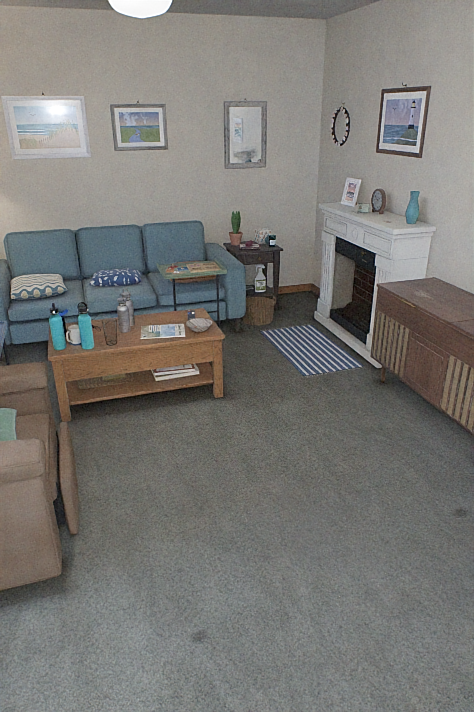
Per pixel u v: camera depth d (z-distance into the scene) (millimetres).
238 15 4362
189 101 4521
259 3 3880
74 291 4246
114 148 4480
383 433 3117
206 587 2119
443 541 2335
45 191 4467
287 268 5431
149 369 3296
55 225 4598
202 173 4794
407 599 2060
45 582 2148
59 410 3385
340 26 4379
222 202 4955
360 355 4109
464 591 2092
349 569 2197
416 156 3640
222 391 3512
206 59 4430
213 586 2123
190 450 2975
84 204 4600
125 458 2911
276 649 1873
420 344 3098
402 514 2493
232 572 2187
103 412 3359
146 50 4273
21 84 4112
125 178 4615
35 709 1691
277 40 4535
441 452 2941
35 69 4100
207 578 2160
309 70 4713
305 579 2152
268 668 1810
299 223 5272
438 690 1737
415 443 3022
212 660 1837
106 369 3209
